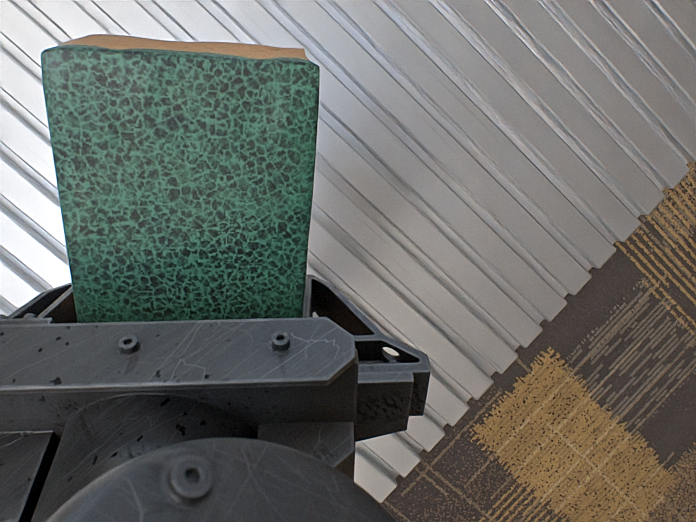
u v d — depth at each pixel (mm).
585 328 1333
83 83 158
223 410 156
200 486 72
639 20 465
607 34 464
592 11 460
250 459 80
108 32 424
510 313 489
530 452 1365
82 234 177
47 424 157
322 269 479
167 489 72
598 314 1332
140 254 184
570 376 1347
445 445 1338
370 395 177
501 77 460
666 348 1364
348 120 452
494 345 492
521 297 501
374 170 460
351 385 151
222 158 175
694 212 1321
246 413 158
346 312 200
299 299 203
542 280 488
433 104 462
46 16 418
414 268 475
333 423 162
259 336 144
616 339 1346
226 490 75
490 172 482
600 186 482
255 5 432
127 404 147
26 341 142
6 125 425
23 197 434
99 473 133
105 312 191
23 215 447
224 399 153
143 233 181
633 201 489
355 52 445
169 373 135
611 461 1392
